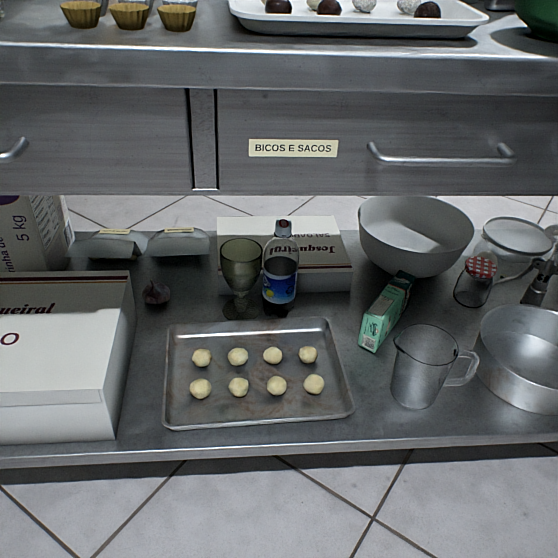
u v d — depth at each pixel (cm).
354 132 51.1
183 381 94.2
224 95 47.6
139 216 182.1
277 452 86.0
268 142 50.9
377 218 130.4
